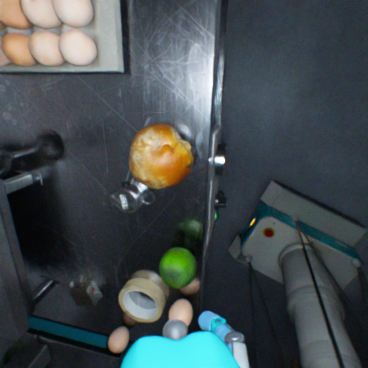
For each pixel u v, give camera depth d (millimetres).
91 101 408
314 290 794
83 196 478
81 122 425
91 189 468
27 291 508
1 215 439
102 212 480
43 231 537
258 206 1181
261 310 1513
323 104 1064
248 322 1569
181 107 376
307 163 1162
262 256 1114
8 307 473
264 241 1086
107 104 403
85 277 554
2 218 441
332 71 1016
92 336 795
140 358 128
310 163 1158
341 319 742
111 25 334
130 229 477
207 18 328
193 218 436
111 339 534
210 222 492
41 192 501
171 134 357
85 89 403
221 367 125
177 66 357
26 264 589
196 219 435
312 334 685
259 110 1134
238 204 1315
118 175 443
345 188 1158
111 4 325
